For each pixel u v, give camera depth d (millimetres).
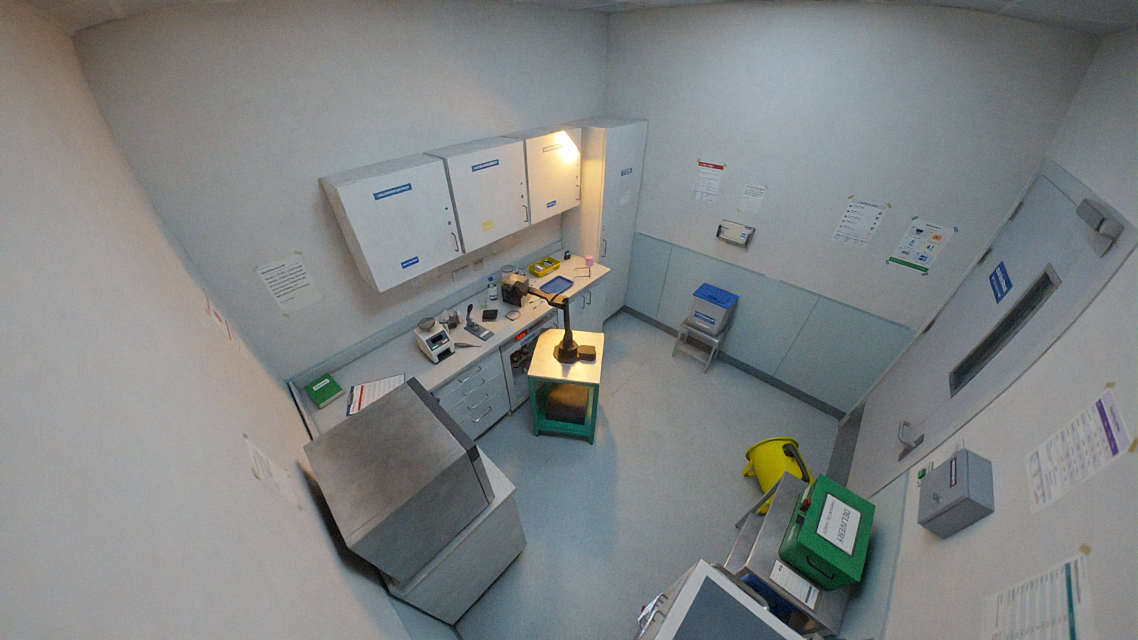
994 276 1323
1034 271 1039
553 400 2566
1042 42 1039
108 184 736
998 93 1252
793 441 2098
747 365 2988
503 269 2549
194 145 1143
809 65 1737
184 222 1218
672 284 3164
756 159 2173
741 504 2139
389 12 1419
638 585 1819
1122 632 328
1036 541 576
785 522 1398
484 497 1294
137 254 737
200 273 1313
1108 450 493
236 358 1139
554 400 2566
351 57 1399
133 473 353
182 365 676
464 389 2134
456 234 1945
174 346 688
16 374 236
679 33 2108
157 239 962
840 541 1160
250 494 633
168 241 1078
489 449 2523
